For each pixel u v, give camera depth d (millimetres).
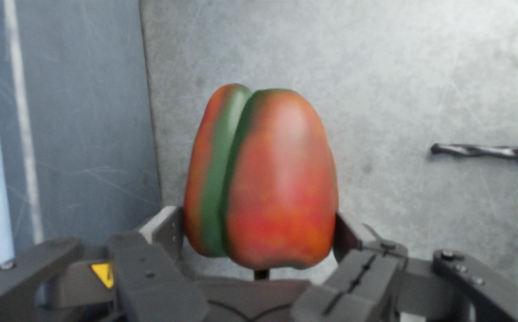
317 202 123
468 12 159
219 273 204
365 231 118
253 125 126
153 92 208
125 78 185
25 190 125
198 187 133
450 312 92
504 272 162
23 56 125
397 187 173
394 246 99
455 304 92
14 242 128
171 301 56
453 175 166
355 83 175
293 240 117
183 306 55
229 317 65
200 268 207
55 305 95
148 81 208
